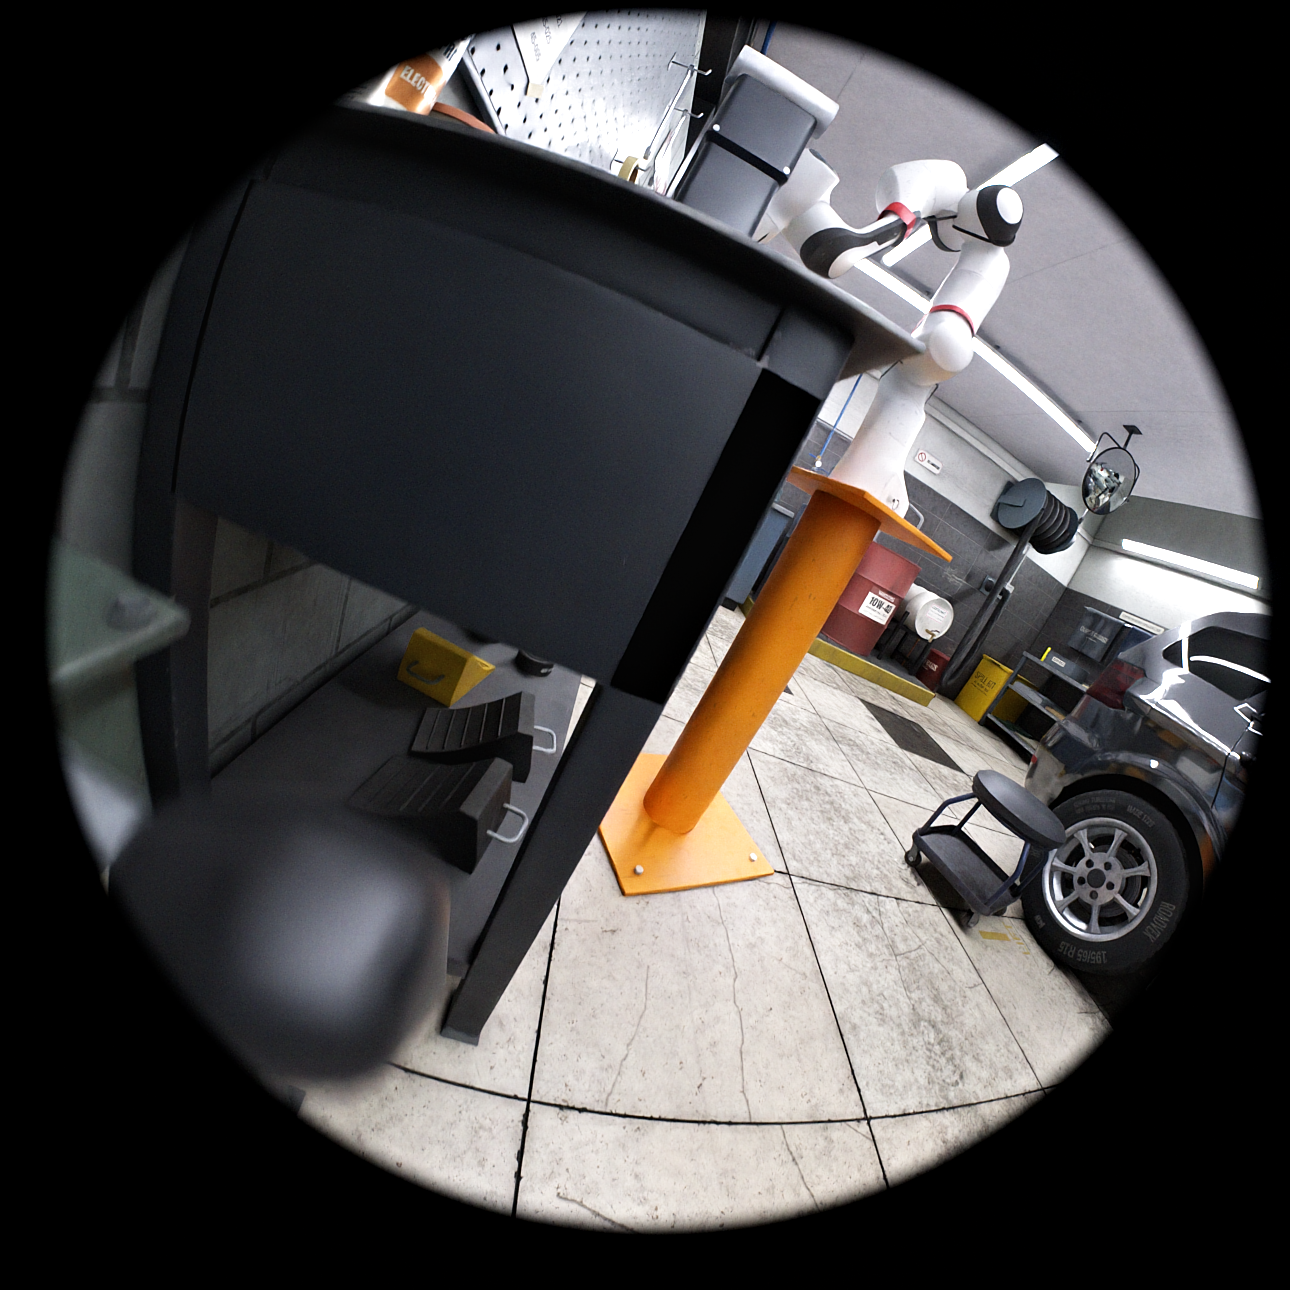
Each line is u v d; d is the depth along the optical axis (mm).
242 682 515
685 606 308
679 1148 466
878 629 3676
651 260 239
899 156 1428
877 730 2573
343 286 228
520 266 233
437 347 246
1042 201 1229
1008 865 1671
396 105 212
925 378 777
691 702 1835
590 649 317
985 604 3798
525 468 274
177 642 313
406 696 817
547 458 273
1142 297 1311
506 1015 565
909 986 895
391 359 247
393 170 208
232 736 522
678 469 278
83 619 89
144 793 123
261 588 496
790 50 1121
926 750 2661
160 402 239
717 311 250
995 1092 654
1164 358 1517
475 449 269
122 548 274
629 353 253
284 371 243
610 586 302
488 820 574
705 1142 483
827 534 861
